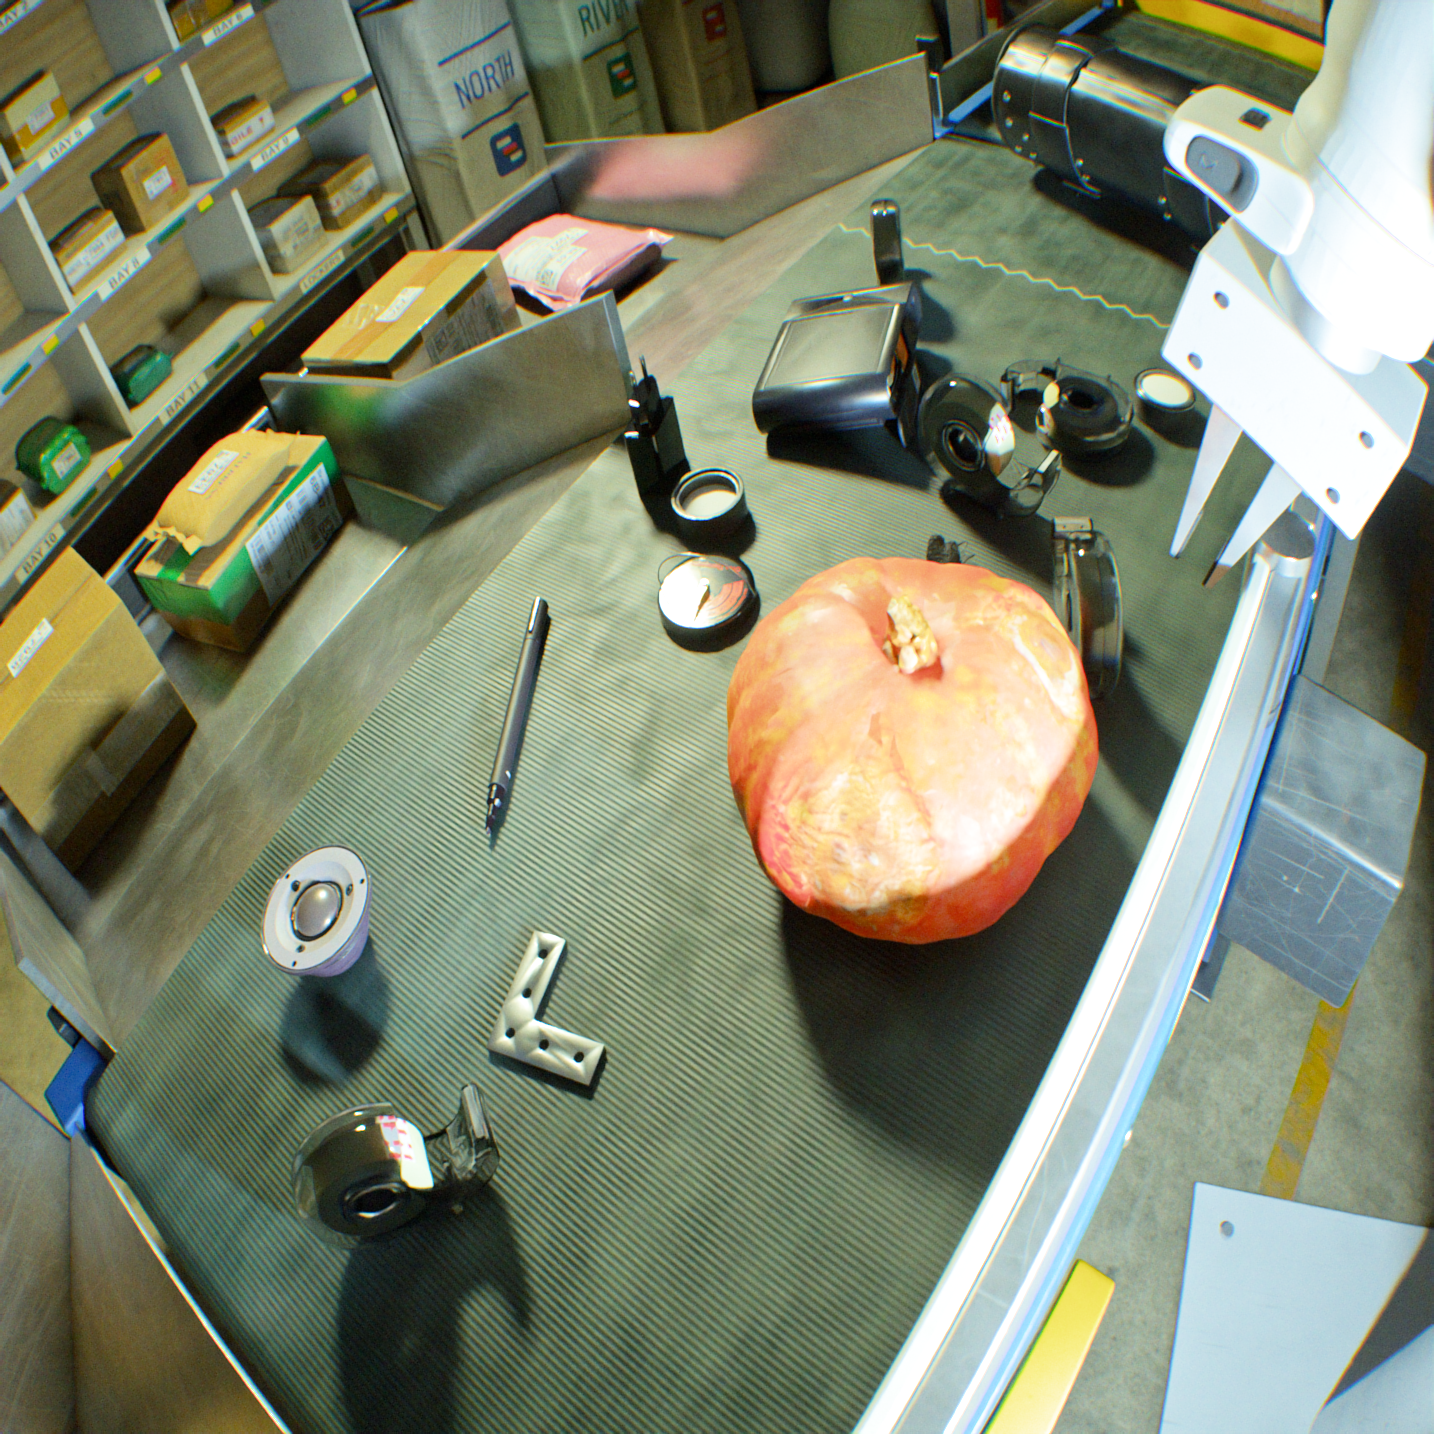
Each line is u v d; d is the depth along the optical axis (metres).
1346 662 1.439
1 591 1.727
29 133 1.400
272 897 0.564
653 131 2.618
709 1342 0.432
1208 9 1.058
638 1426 0.421
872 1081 0.470
